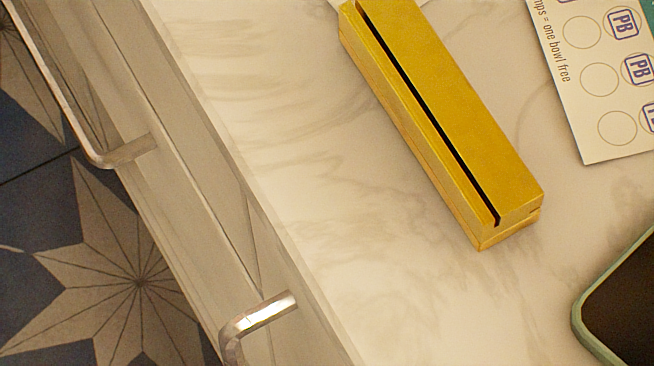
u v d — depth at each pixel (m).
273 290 0.838
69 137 1.688
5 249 1.643
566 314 0.639
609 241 0.650
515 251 0.650
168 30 0.693
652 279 0.633
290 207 0.660
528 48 0.684
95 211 1.656
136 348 1.599
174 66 0.701
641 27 0.684
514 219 0.638
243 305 0.980
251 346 1.040
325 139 0.671
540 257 0.649
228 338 0.785
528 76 0.679
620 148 0.664
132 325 1.608
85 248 1.641
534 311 0.640
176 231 1.127
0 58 1.726
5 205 1.662
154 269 1.630
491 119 0.643
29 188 1.668
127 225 1.649
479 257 0.649
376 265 0.650
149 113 0.962
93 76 1.147
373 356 0.635
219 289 1.055
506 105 0.674
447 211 0.657
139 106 0.989
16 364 1.597
